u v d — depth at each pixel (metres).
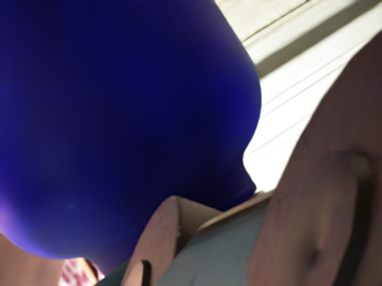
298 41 1.370
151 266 0.067
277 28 1.284
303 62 1.293
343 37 1.307
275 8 1.245
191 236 0.063
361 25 1.313
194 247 0.058
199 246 0.057
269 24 1.247
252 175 1.376
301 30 1.373
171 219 0.066
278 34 1.366
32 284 0.242
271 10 1.244
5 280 0.228
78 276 0.471
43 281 0.250
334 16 1.383
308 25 1.375
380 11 1.321
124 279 0.074
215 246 0.052
